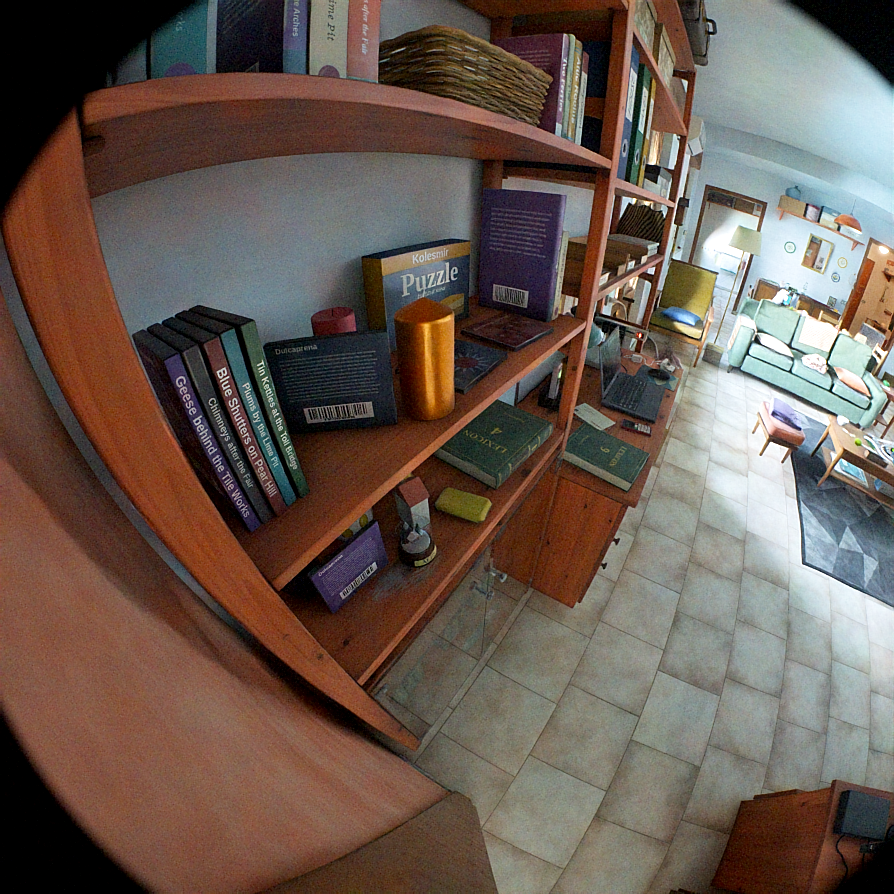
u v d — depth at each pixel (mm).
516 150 449
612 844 825
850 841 375
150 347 206
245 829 76
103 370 116
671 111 837
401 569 651
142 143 110
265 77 108
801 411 3158
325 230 478
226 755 122
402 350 405
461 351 596
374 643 541
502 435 898
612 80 439
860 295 5918
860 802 434
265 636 287
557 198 581
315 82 131
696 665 1345
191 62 90
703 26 594
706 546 1845
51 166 50
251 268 407
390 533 711
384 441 429
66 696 51
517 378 574
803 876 371
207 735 124
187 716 123
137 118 75
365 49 171
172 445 167
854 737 936
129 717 76
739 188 4358
